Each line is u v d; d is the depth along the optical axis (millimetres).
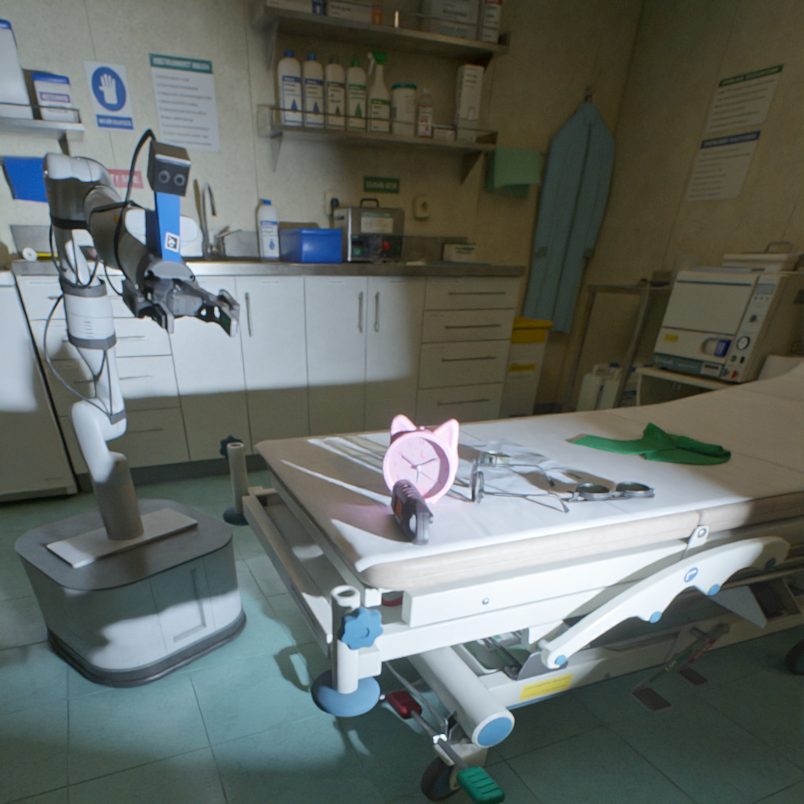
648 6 2680
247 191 2498
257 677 1418
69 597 1232
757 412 1343
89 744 1218
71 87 2107
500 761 1193
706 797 1121
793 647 1413
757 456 1088
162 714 1300
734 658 1513
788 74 2254
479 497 833
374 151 2603
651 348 3076
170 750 1206
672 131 2712
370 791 1121
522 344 3030
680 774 1170
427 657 1079
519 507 852
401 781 1144
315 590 848
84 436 1220
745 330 2175
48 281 1990
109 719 1284
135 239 726
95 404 1193
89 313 1067
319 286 2351
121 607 1246
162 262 682
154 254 687
